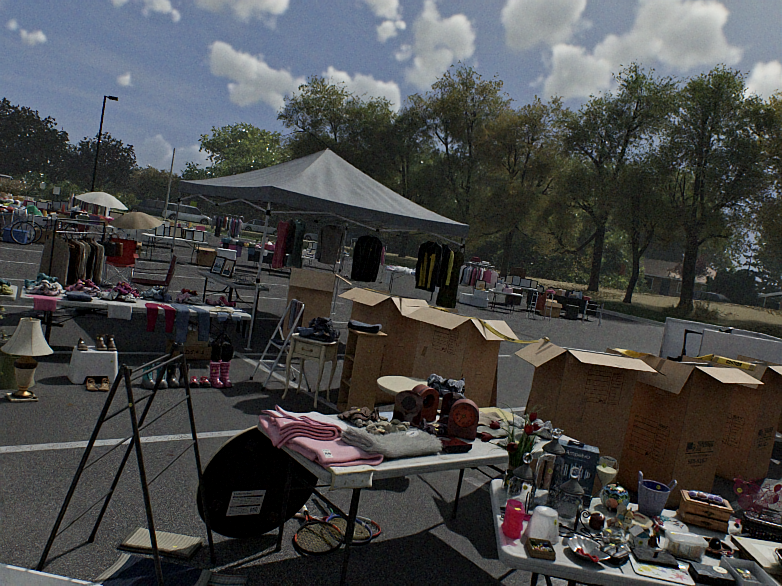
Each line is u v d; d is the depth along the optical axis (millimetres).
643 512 2744
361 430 3034
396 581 3258
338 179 10070
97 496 3622
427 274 10126
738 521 2813
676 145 36919
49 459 3998
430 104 48507
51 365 6113
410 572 3372
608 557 2195
